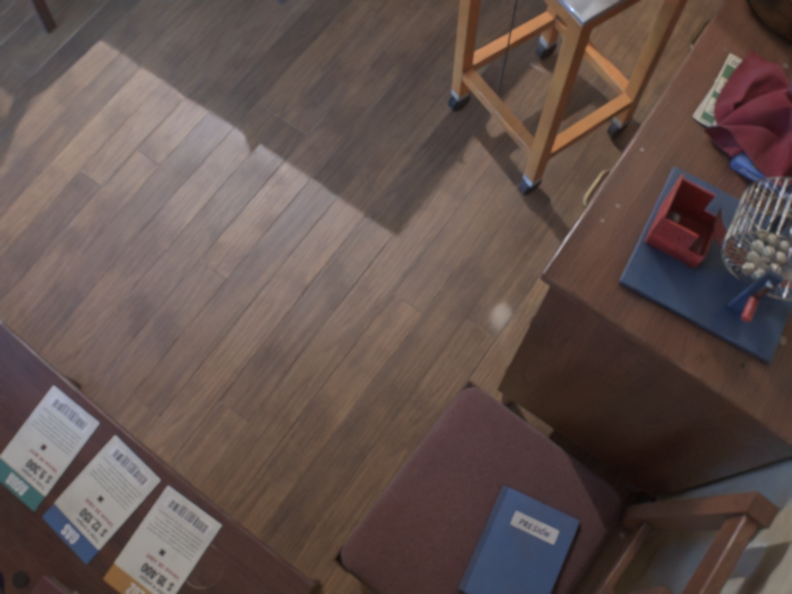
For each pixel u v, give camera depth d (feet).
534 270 6.876
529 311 6.743
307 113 7.439
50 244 6.966
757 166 3.715
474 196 7.128
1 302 6.773
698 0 7.972
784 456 3.640
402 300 6.777
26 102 7.518
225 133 7.365
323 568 6.001
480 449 4.814
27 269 6.879
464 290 6.810
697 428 4.071
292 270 6.874
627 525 4.700
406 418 6.419
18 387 3.896
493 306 6.759
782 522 3.355
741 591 3.300
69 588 3.550
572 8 4.795
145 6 7.927
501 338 6.658
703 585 3.035
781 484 3.653
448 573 4.555
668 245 3.535
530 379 5.247
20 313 6.731
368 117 7.422
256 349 6.622
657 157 3.845
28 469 3.744
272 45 7.733
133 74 7.618
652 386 4.007
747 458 3.957
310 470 6.269
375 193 7.137
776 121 3.764
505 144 7.321
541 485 4.736
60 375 3.924
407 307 6.755
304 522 6.125
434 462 4.788
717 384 3.439
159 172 7.220
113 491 3.713
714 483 4.725
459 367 6.570
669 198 3.421
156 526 3.657
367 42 7.735
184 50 7.715
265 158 7.267
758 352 3.450
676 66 7.658
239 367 6.567
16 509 3.678
